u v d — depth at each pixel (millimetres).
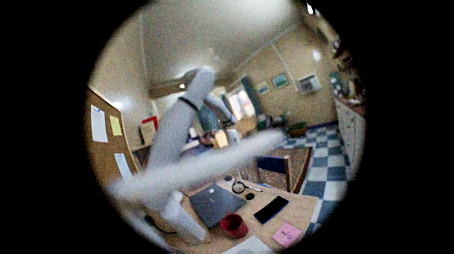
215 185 587
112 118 262
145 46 1095
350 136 489
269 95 3190
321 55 1267
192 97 258
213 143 4724
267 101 3337
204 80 282
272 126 3174
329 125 1662
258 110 3566
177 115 231
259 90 3448
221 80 4391
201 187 634
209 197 462
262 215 244
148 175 70
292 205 226
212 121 6986
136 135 624
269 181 1267
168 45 1440
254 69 3281
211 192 512
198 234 178
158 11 568
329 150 994
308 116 2225
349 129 519
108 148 182
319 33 821
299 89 2240
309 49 1466
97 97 145
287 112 2785
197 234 175
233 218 243
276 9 938
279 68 2513
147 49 1199
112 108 272
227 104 5244
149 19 614
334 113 1476
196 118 8690
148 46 1145
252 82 3579
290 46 1874
